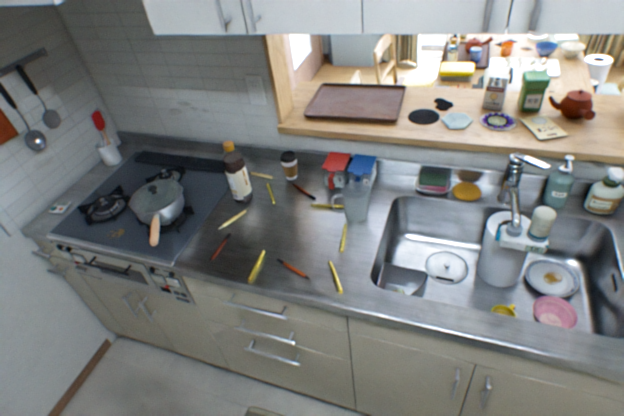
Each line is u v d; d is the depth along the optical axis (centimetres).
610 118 136.6
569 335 100.9
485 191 143.1
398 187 150.7
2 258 157.5
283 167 158.3
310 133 157.4
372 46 416.4
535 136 134.7
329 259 129.5
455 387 117.4
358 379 146.2
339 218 142.7
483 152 139.8
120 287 167.1
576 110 135.4
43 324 178.0
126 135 197.7
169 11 106.2
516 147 131.8
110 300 181.2
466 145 137.5
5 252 158.2
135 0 148.3
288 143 167.9
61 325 186.6
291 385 172.6
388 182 153.6
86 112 183.0
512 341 101.7
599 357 96.1
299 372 160.4
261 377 178.7
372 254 128.7
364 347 129.3
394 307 113.5
